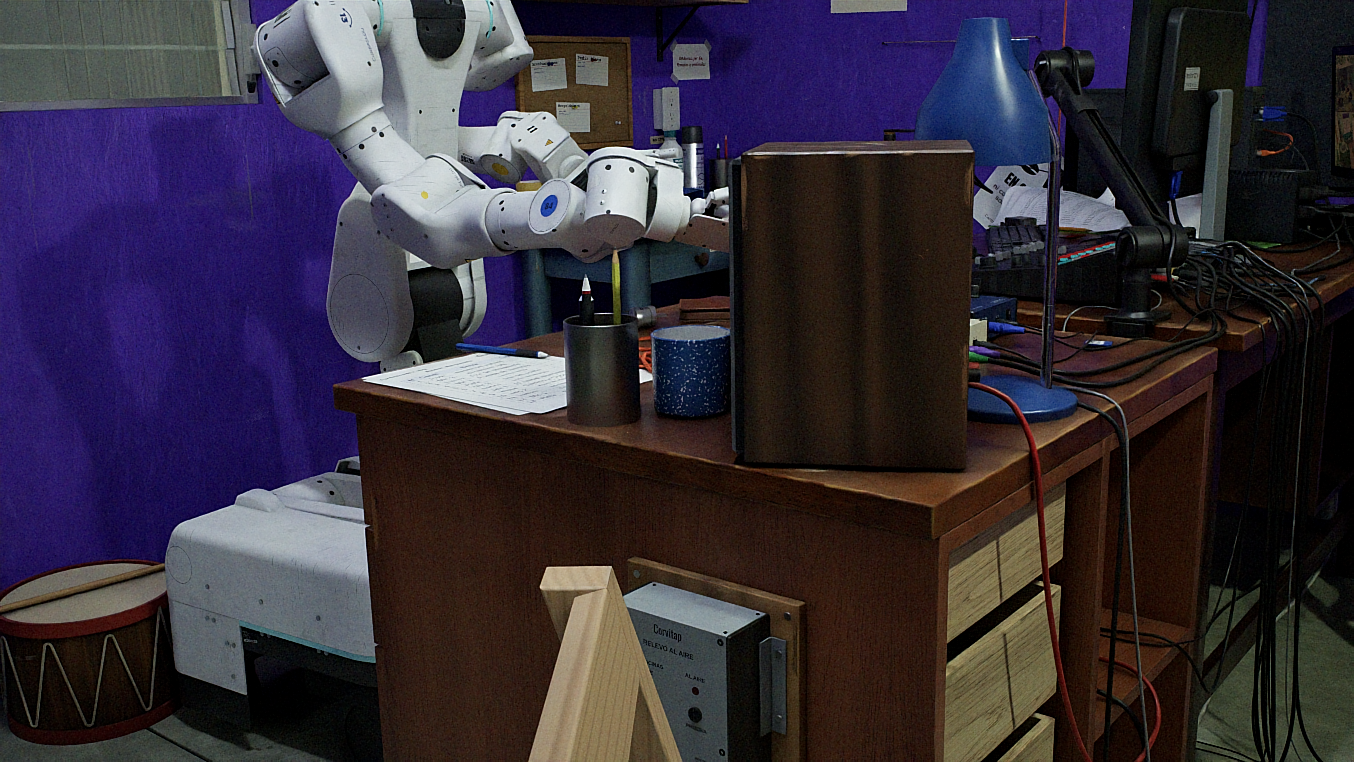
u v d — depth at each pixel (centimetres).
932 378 108.0
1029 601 130.9
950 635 114.9
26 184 234.4
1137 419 137.3
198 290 263.8
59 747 220.4
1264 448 249.5
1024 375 144.9
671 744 75.9
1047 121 123.2
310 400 288.6
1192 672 183.3
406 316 200.2
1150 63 199.6
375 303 200.1
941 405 108.4
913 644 107.0
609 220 158.0
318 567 197.8
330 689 222.9
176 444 264.2
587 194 160.0
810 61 371.2
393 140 181.2
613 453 122.5
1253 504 252.9
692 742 114.9
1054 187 124.7
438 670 148.1
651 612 115.3
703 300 186.5
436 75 198.0
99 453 251.6
